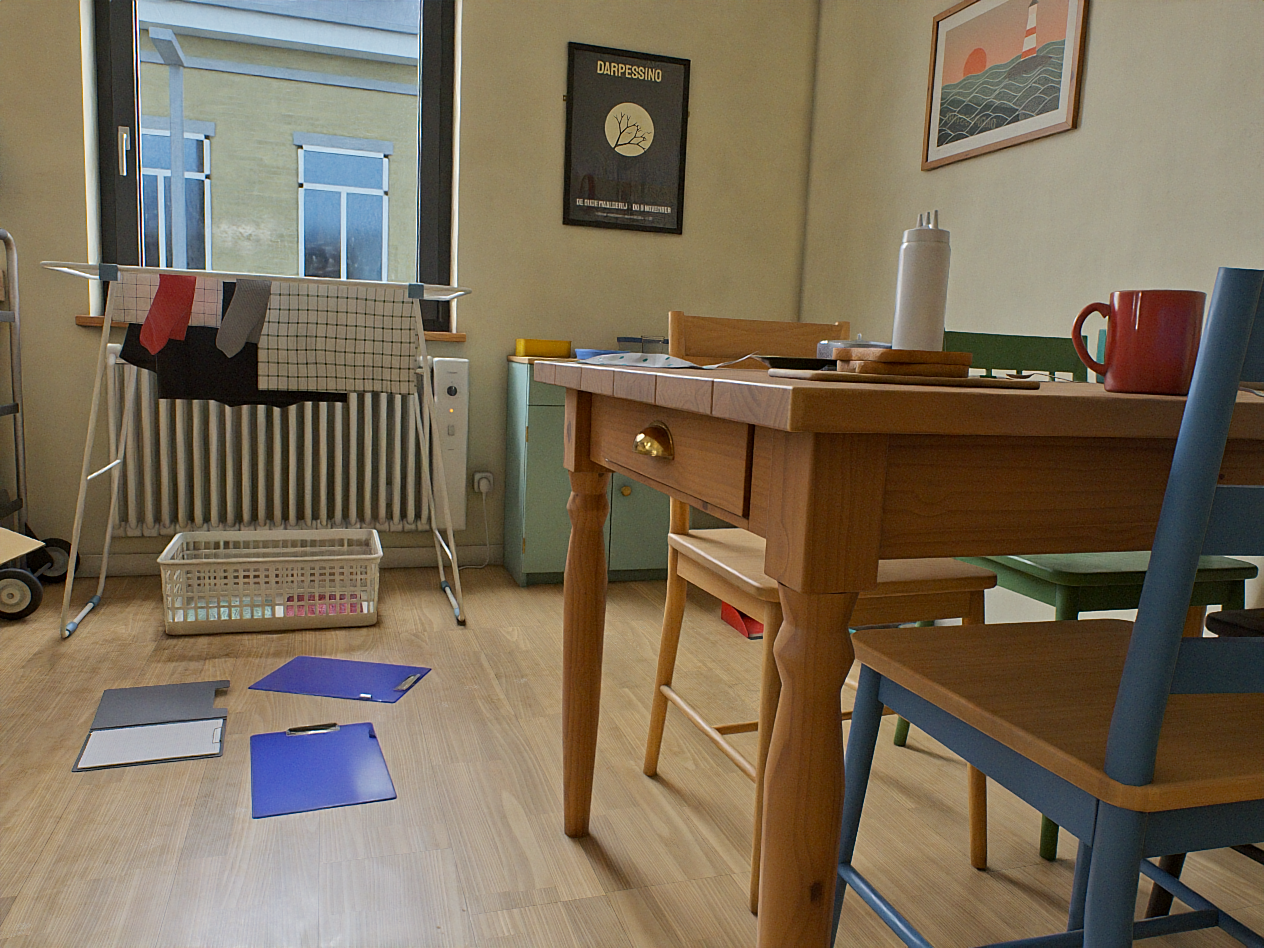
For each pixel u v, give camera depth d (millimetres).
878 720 1056
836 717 754
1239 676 703
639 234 3310
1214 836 744
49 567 2763
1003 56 2463
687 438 988
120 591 2760
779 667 761
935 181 2753
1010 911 1326
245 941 1188
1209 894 1391
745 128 3379
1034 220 2369
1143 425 746
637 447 1060
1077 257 2233
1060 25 2272
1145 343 863
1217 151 1882
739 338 1665
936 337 1382
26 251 2740
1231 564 1547
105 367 2846
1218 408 631
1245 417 779
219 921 1226
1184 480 649
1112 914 717
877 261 3043
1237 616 1209
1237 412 775
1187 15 1947
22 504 2721
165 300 2338
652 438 1042
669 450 1030
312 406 3048
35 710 1876
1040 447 796
